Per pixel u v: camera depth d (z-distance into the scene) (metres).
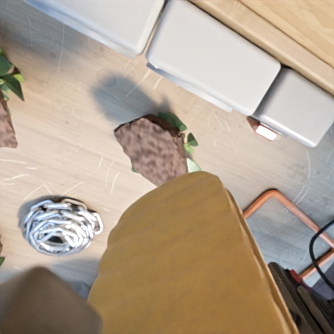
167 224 0.154
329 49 0.143
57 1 0.138
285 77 0.172
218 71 0.164
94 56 0.312
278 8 0.128
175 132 0.302
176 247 0.132
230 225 0.125
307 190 0.436
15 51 0.299
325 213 0.462
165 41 0.153
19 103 0.322
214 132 0.372
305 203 0.447
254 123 0.220
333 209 0.461
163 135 0.276
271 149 0.395
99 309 0.125
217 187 0.162
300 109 0.182
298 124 0.186
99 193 0.386
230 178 0.406
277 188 0.426
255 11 0.147
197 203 0.157
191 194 0.169
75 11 0.141
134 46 0.152
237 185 0.413
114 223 0.411
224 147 0.383
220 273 0.104
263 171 0.409
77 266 0.436
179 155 0.279
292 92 0.176
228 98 0.172
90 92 0.328
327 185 0.437
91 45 0.307
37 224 0.355
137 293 0.120
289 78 0.172
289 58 0.159
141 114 0.347
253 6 0.142
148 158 0.284
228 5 0.143
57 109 0.331
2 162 0.348
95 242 0.421
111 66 0.319
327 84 0.169
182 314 0.099
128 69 0.323
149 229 0.160
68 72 0.315
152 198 0.194
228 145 0.383
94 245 0.423
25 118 0.330
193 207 0.155
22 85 0.314
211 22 0.152
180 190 0.184
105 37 0.151
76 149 0.355
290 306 0.301
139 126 0.279
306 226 0.468
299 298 0.304
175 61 0.158
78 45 0.305
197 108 0.354
